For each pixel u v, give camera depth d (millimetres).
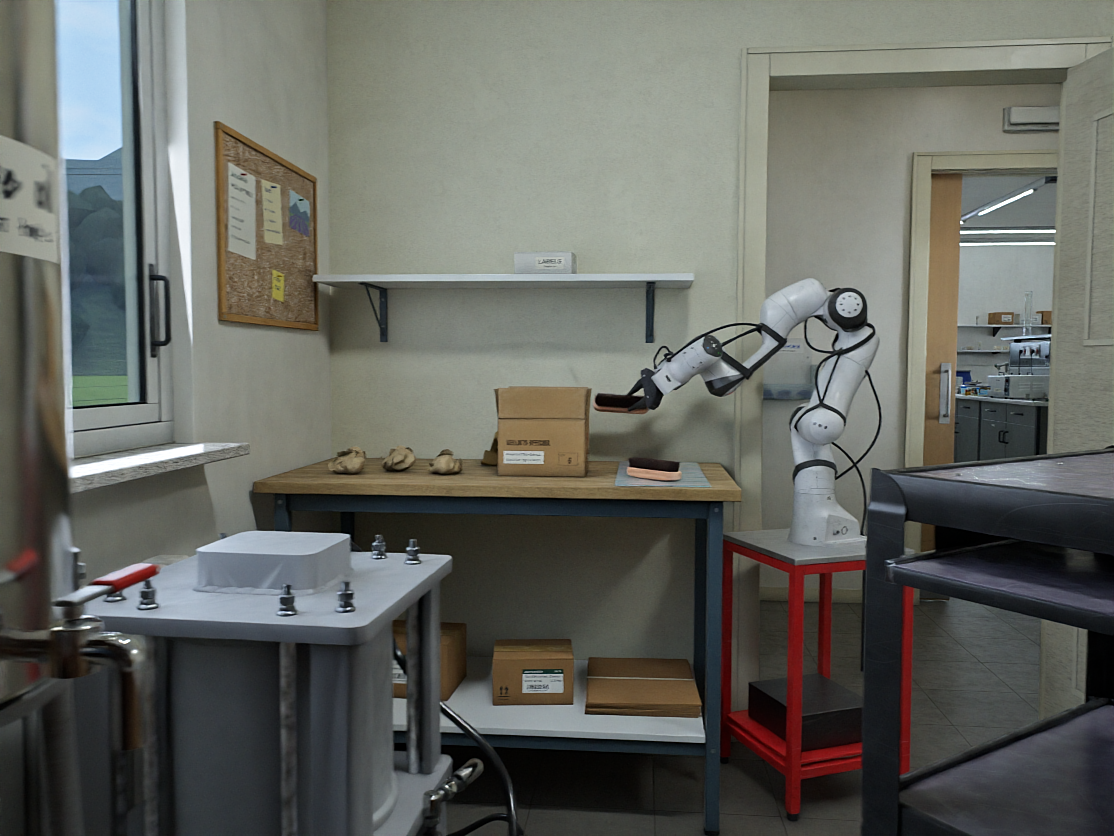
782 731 2441
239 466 2202
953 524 951
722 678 2613
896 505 1008
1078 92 2543
